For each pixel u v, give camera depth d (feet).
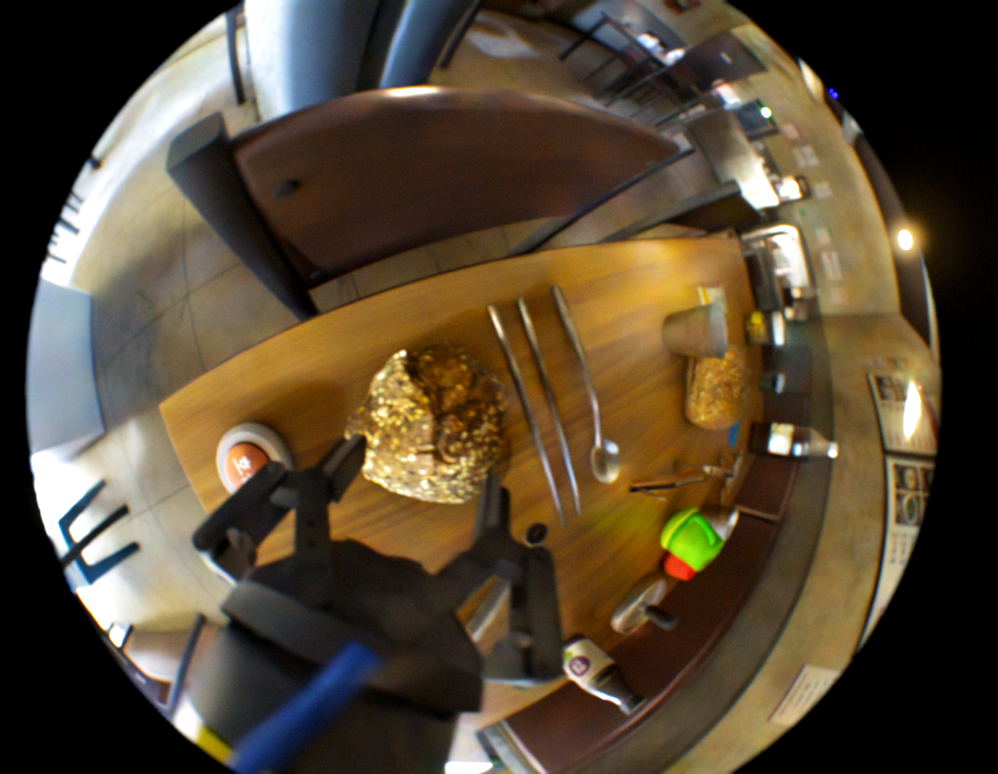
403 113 0.228
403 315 0.640
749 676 0.658
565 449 0.833
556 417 0.811
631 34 1.804
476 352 0.719
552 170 0.551
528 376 0.784
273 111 1.164
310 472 0.344
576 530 0.903
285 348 0.533
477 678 0.168
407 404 0.549
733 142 5.075
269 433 0.500
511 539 0.352
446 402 0.567
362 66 1.234
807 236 5.018
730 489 1.604
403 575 0.265
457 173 0.445
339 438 0.593
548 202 0.796
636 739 0.734
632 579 1.123
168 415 0.392
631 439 0.990
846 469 1.548
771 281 3.307
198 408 0.438
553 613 0.254
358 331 0.601
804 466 2.366
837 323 4.539
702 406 1.034
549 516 0.846
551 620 0.244
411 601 0.217
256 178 0.201
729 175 6.358
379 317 0.618
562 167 0.544
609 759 0.613
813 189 3.371
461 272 0.692
